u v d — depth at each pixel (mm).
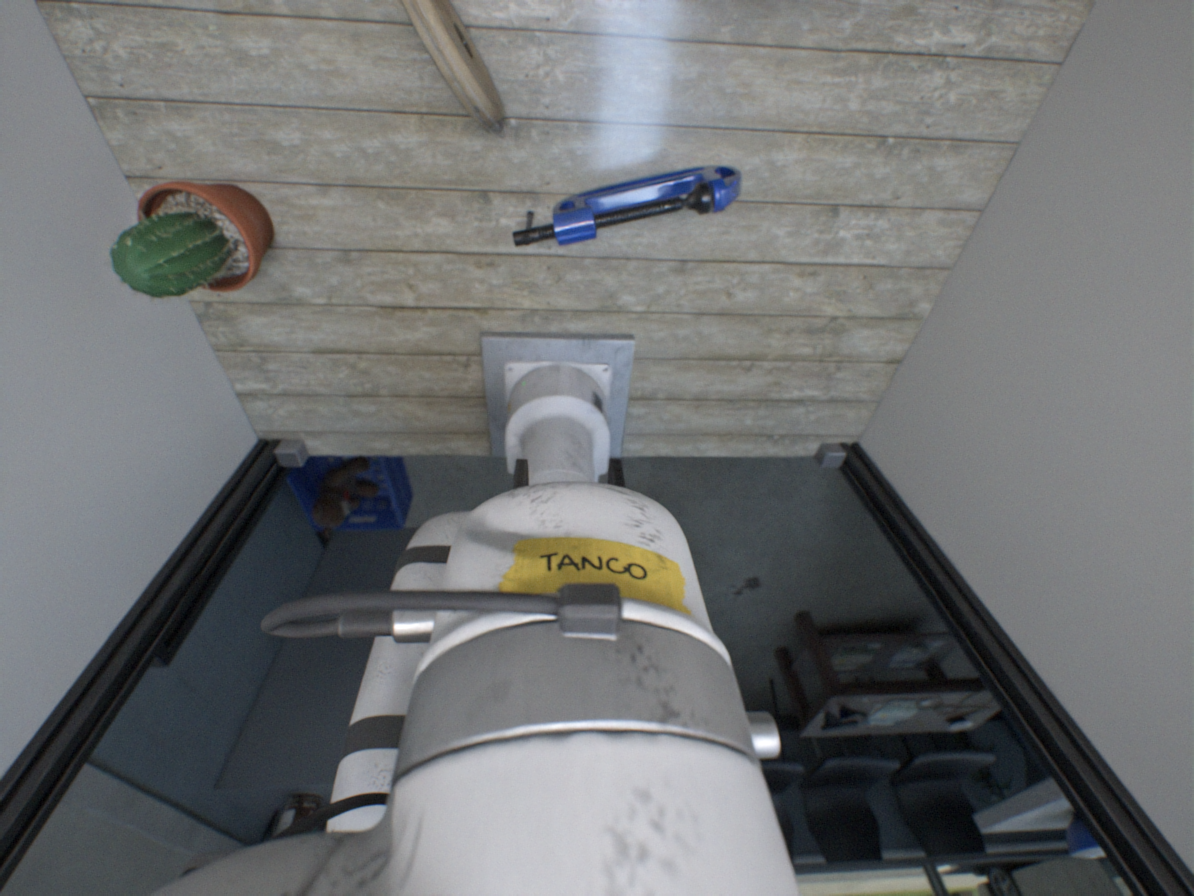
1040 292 445
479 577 119
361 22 388
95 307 420
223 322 545
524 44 401
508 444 563
